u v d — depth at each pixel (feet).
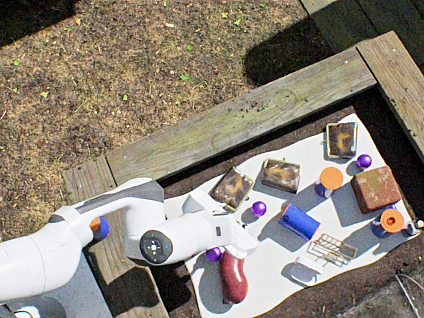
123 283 4.021
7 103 6.945
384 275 4.128
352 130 4.441
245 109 4.451
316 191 4.340
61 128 6.762
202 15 7.199
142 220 3.283
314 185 4.412
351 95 4.476
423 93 4.388
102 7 7.367
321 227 4.288
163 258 3.057
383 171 4.194
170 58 6.998
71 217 2.939
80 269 4.850
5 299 2.624
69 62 7.101
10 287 2.595
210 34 7.073
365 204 4.124
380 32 6.933
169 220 3.209
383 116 4.590
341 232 4.262
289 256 4.226
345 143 4.427
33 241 2.775
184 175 4.524
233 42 7.020
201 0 7.296
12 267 2.606
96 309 4.716
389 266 4.150
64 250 2.832
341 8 7.104
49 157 6.636
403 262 4.150
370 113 4.606
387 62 4.510
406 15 7.004
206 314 4.115
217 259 4.158
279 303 4.115
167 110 6.739
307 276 4.155
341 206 4.335
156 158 4.355
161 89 6.841
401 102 4.374
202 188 4.466
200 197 3.798
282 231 4.299
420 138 4.254
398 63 4.500
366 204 4.118
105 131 6.707
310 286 4.143
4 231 6.347
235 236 3.367
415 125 4.296
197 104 6.740
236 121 4.419
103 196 3.172
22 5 7.501
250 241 3.640
